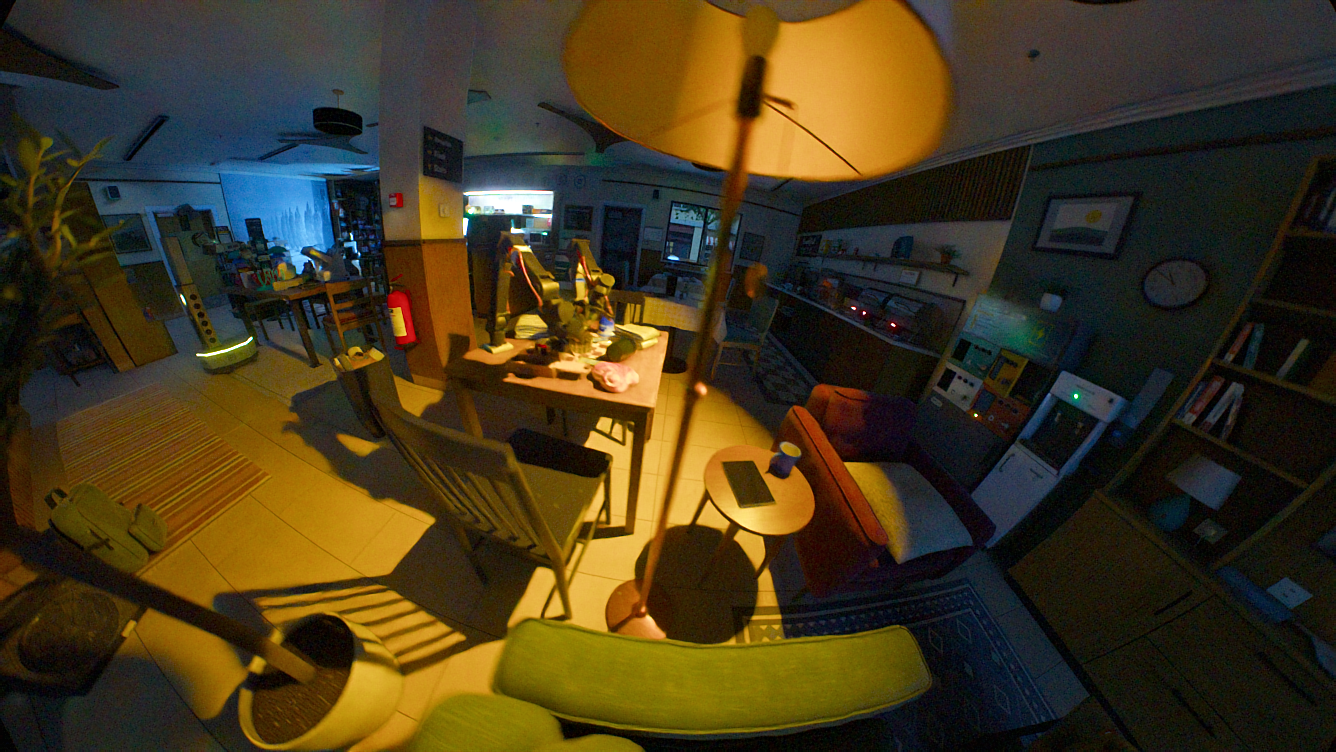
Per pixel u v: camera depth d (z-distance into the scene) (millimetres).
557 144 3694
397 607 566
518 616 694
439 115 1020
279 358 1480
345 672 261
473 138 3169
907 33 136
